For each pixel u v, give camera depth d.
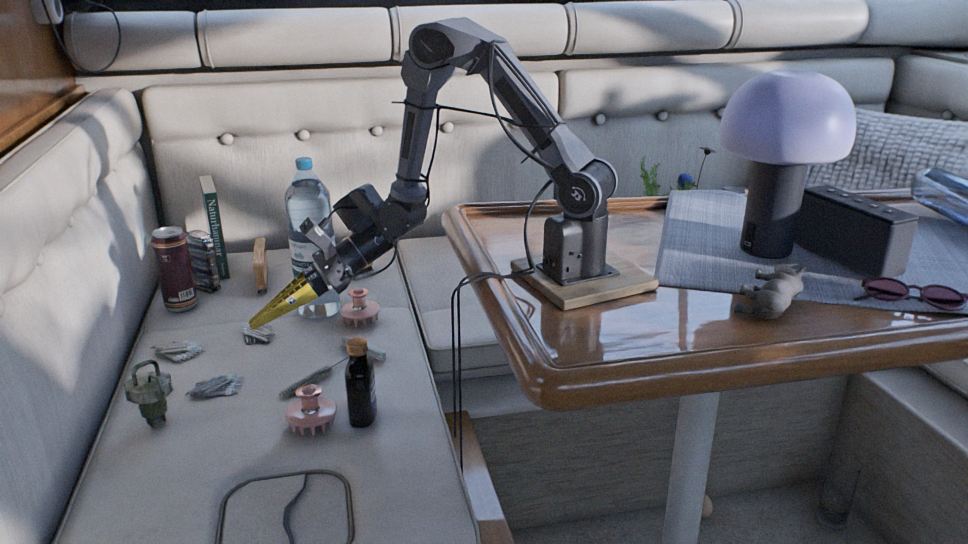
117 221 1.475
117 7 1.683
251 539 0.985
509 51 1.009
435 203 1.939
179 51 1.653
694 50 2.034
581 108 1.925
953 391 1.538
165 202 1.803
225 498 1.059
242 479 1.090
